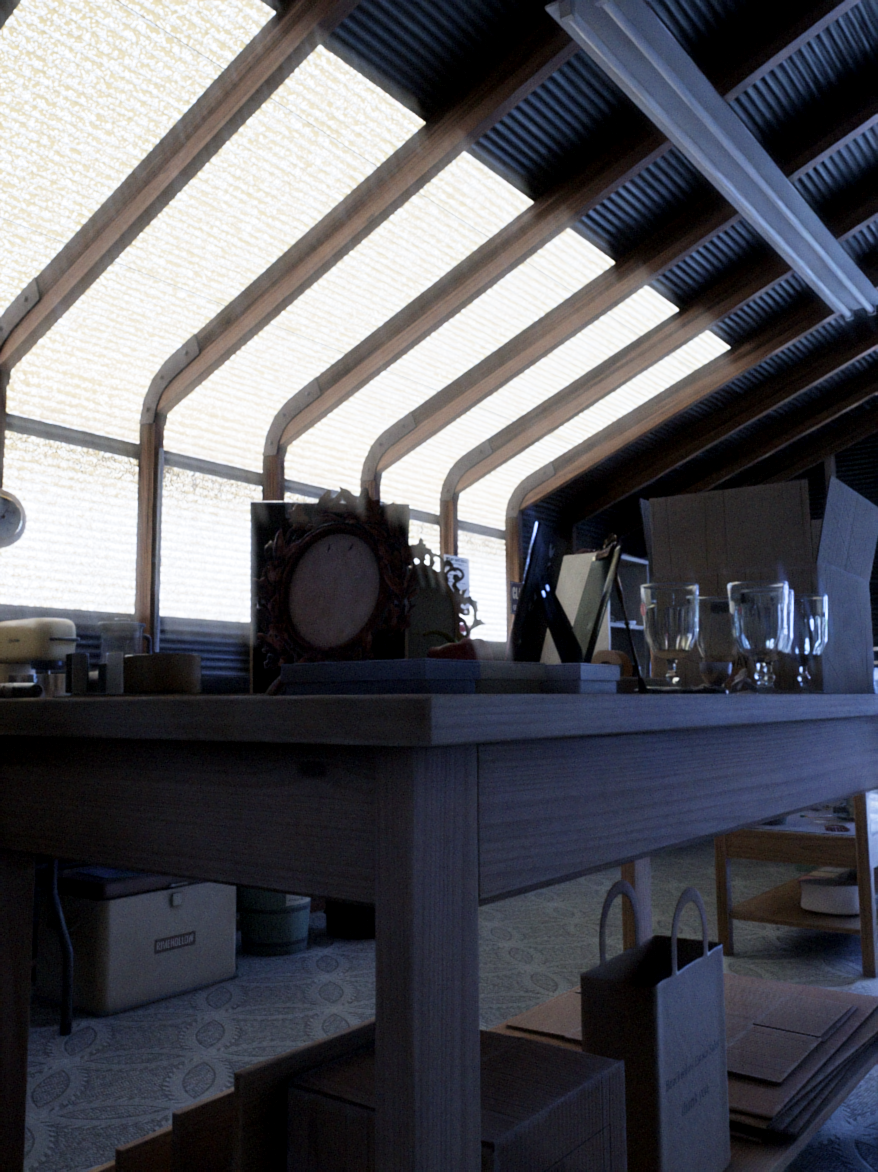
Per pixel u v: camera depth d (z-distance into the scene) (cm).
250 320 338.7
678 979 132.4
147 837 99.4
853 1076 176.1
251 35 255.8
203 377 354.9
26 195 278.8
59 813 108.5
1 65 242.1
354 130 294.6
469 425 483.5
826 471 643.7
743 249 418.4
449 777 81.2
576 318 405.3
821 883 350.1
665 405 512.1
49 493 339.8
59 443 343.6
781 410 589.2
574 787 97.0
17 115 255.2
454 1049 79.1
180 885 301.9
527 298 400.8
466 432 490.1
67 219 291.6
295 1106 104.6
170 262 320.7
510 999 290.3
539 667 96.8
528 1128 94.9
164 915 294.1
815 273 395.1
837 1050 178.3
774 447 600.8
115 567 358.6
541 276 391.1
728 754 129.0
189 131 267.8
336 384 397.1
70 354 342.1
